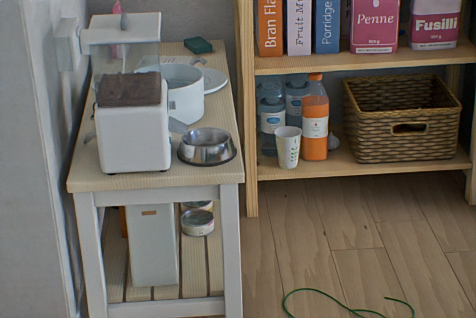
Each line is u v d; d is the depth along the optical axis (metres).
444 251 2.359
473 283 2.222
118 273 2.112
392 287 2.217
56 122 1.883
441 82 2.637
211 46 2.538
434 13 2.382
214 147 1.871
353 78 2.699
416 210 2.560
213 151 1.872
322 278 2.262
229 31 2.664
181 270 2.319
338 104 2.797
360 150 2.512
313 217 2.544
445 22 2.396
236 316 2.030
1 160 1.700
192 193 1.885
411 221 2.505
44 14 1.821
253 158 2.465
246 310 2.150
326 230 2.475
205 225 2.241
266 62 2.393
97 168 1.890
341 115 2.816
